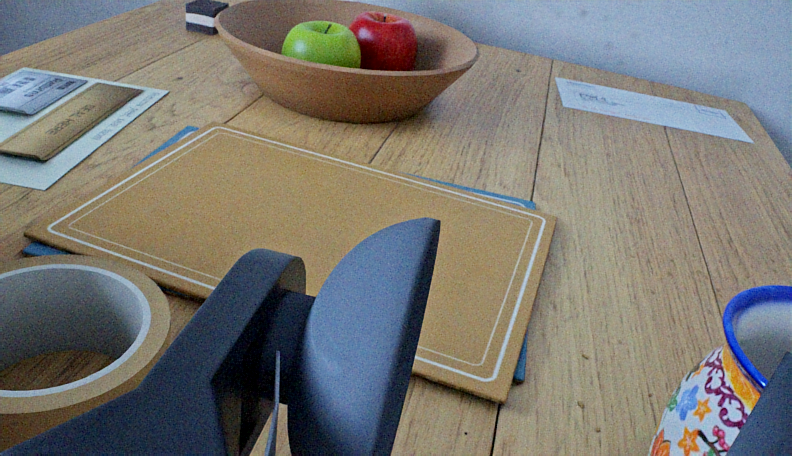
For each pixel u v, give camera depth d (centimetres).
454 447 30.9
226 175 48.4
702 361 26.7
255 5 70.8
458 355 35.1
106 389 24.5
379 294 7.0
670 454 25.3
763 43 87.2
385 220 46.1
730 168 66.9
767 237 54.5
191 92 63.7
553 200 54.5
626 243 50.1
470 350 35.6
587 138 68.0
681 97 86.4
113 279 30.2
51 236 39.0
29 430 23.4
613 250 48.9
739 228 55.2
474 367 34.5
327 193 48.2
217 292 7.6
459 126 65.6
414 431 31.4
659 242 51.0
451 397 33.7
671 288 45.5
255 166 50.3
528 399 34.3
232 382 7.2
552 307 41.6
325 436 6.9
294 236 42.7
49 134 51.7
